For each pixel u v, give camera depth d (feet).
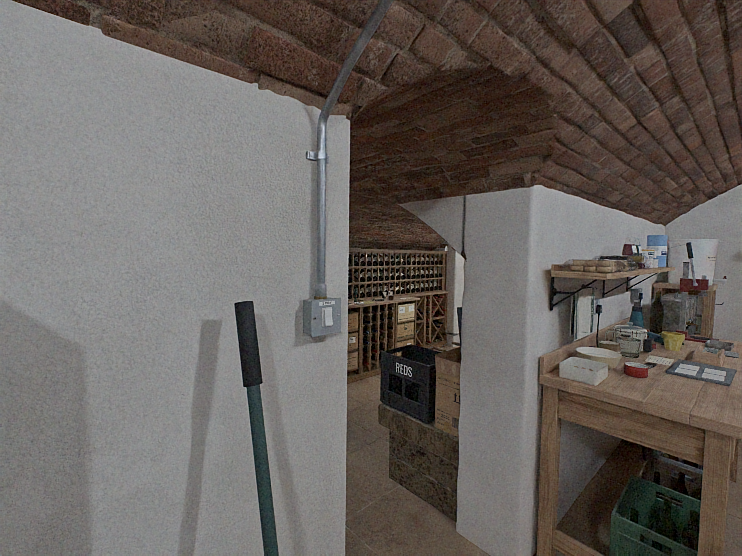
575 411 5.029
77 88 1.644
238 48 2.005
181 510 2.044
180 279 1.975
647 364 5.738
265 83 2.217
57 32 1.590
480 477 5.705
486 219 5.497
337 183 2.665
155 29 1.778
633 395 4.559
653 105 4.409
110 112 1.729
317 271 2.519
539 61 3.069
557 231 5.606
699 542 4.075
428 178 5.965
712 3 3.105
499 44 2.711
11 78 1.502
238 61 2.063
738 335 10.582
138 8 1.678
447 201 6.010
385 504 6.705
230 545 2.252
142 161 1.827
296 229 2.450
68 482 1.697
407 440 7.077
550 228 5.417
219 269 2.114
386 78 2.571
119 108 1.752
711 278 10.129
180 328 1.988
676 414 4.155
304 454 2.593
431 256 18.156
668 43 3.419
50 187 1.599
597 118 4.223
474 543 5.823
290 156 2.391
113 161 1.746
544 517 5.338
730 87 4.663
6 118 1.498
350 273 15.065
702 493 4.042
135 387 1.858
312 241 2.543
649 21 3.050
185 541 2.068
